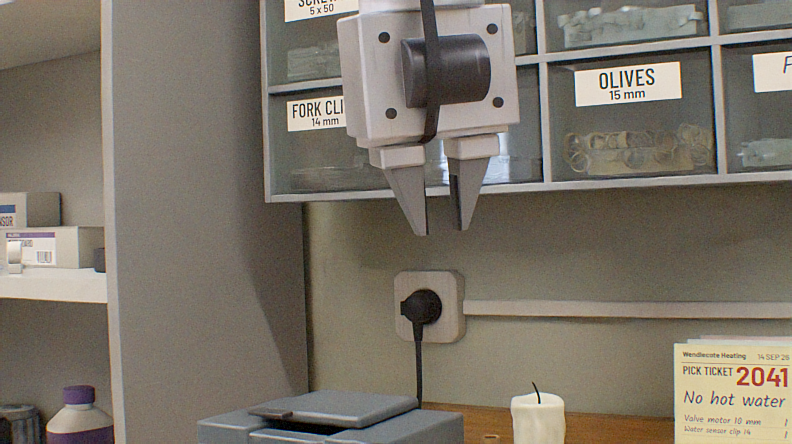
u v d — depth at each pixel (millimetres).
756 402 770
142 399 935
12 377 1458
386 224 1135
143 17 960
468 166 542
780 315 886
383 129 512
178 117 998
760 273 913
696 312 930
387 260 1134
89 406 1168
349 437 745
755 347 772
